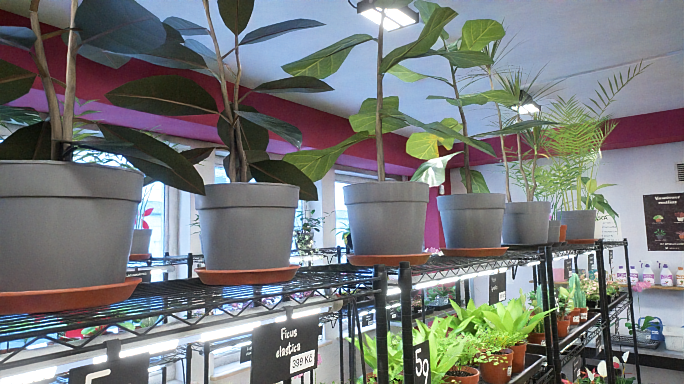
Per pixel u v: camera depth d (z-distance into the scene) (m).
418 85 3.193
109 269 0.523
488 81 3.154
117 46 0.586
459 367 1.159
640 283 4.018
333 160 1.205
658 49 2.705
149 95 0.682
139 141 0.627
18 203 0.473
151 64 2.600
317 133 3.693
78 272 0.495
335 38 2.409
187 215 3.196
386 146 4.509
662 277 4.179
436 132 1.049
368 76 2.988
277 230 0.718
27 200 0.473
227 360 3.500
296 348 0.607
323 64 1.307
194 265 3.174
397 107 1.245
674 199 4.288
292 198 0.740
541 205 1.821
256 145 0.959
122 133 0.619
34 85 2.139
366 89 3.249
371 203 1.048
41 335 0.381
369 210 1.051
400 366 1.075
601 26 2.373
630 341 4.165
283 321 0.588
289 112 3.454
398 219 1.042
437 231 5.270
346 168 4.639
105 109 2.477
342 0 2.029
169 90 0.694
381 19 1.149
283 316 0.679
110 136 0.630
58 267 0.484
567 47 2.622
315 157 1.149
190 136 3.149
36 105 2.389
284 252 0.735
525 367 1.523
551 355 1.538
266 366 0.565
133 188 0.545
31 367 0.428
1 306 0.466
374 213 1.046
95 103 2.369
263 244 0.704
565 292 2.266
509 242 1.870
